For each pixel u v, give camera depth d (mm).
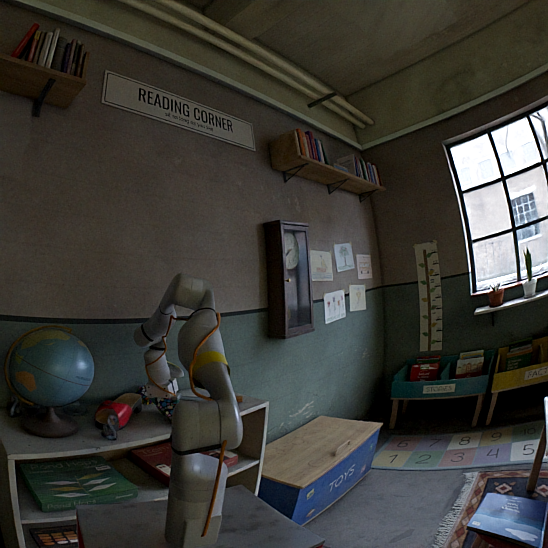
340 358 1692
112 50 1617
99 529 285
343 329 1802
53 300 1042
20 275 1020
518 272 1324
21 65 1078
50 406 745
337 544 368
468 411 1038
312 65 2709
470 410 1034
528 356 816
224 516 320
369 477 859
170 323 819
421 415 1373
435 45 2203
